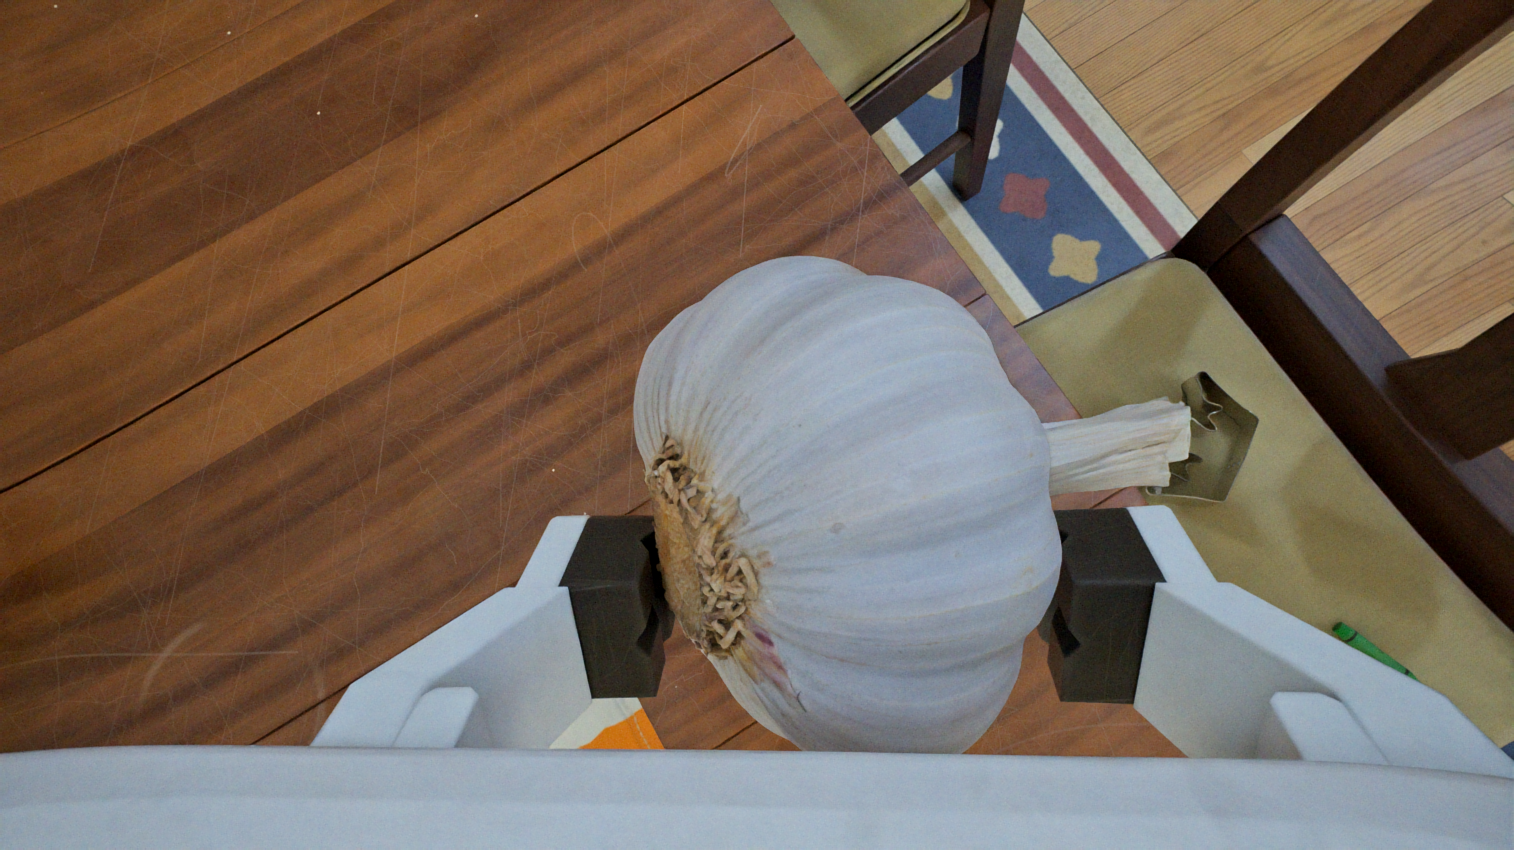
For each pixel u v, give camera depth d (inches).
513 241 15.08
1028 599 3.38
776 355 3.45
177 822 2.51
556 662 3.96
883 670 3.35
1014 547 3.33
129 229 15.65
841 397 3.31
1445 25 18.37
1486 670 23.11
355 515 14.16
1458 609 23.46
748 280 3.94
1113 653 3.83
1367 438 25.11
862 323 3.45
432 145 15.62
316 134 15.84
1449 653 23.24
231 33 16.46
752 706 3.87
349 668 13.60
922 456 3.14
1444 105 46.44
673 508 3.95
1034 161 47.15
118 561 14.26
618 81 15.66
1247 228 24.66
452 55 16.02
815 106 15.27
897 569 3.20
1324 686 3.01
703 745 12.97
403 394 14.58
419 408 14.50
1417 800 2.29
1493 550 23.55
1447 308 44.01
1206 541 24.28
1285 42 47.94
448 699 3.28
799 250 14.68
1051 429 4.51
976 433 3.21
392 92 15.93
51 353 15.19
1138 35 48.67
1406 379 23.51
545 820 2.40
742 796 2.43
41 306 15.41
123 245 15.58
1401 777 2.36
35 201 15.88
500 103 15.72
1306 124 21.57
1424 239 44.90
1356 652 3.14
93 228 15.70
